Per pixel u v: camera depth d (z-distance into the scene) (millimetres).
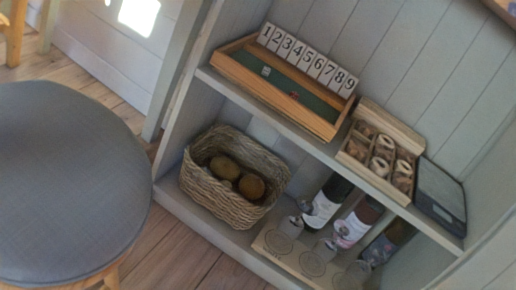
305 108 753
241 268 1008
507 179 691
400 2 827
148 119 1177
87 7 1232
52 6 1185
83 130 456
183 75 1182
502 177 719
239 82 787
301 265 950
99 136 462
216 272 964
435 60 848
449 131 901
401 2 826
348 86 909
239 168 1150
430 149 942
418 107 914
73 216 359
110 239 369
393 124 905
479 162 889
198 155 1063
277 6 959
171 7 1099
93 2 1212
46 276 305
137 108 1319
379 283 1049
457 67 829
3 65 1154
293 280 937
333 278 958
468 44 794
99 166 425
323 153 748
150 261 901
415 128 939
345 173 745
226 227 982
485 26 756
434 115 903
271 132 1122
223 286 939
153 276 872
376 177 729
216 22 730
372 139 841
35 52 1294
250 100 779
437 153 938
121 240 379
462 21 779
